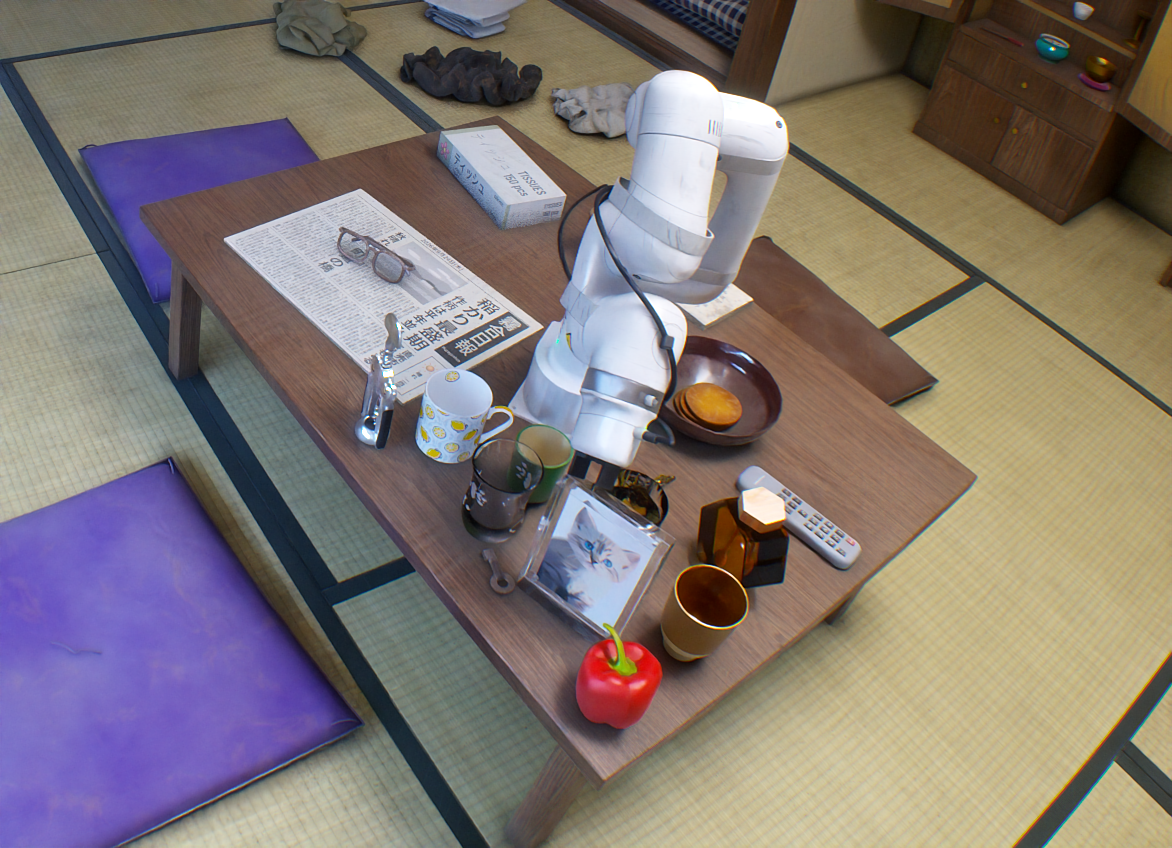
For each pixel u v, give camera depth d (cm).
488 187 163.9
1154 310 199.4
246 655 124.6
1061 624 129.2
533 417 125.4
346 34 284.2
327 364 133.3
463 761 117.1
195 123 250.5
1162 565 136.7
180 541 139.2
